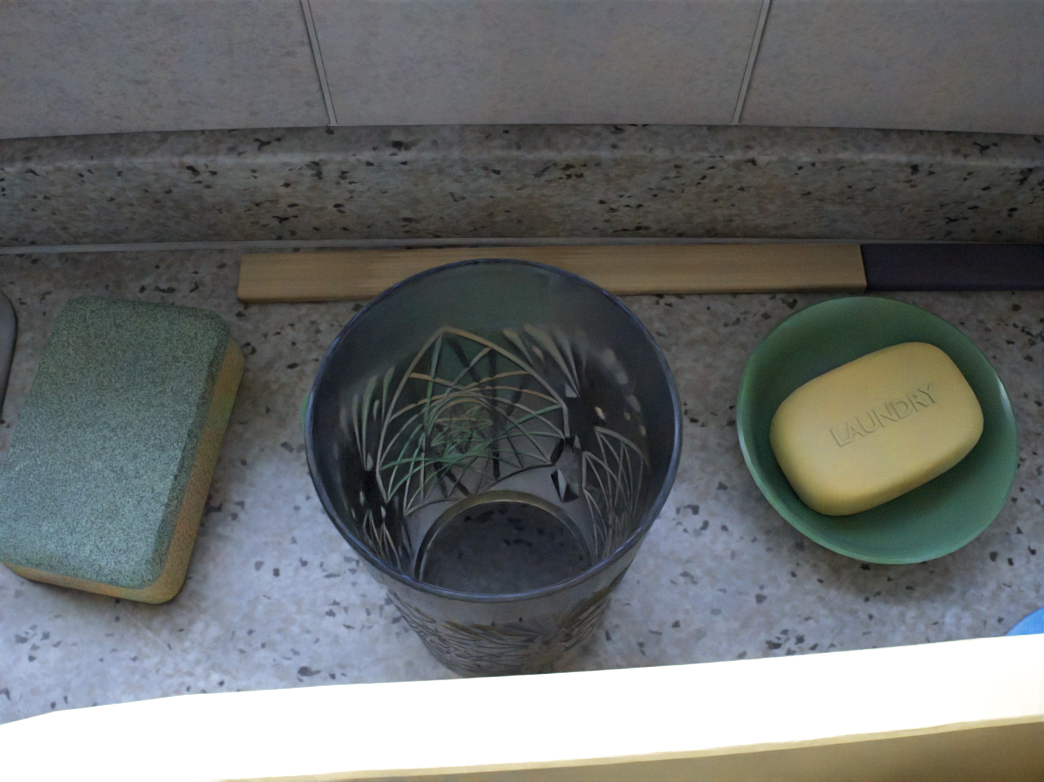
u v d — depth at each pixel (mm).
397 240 448
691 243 448
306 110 390
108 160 397
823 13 344
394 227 440
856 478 373
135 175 403
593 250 441
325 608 385
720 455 410
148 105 385
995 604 384
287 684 373
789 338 412
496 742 201
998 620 381
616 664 376
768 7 344
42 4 334
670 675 207
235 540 396
